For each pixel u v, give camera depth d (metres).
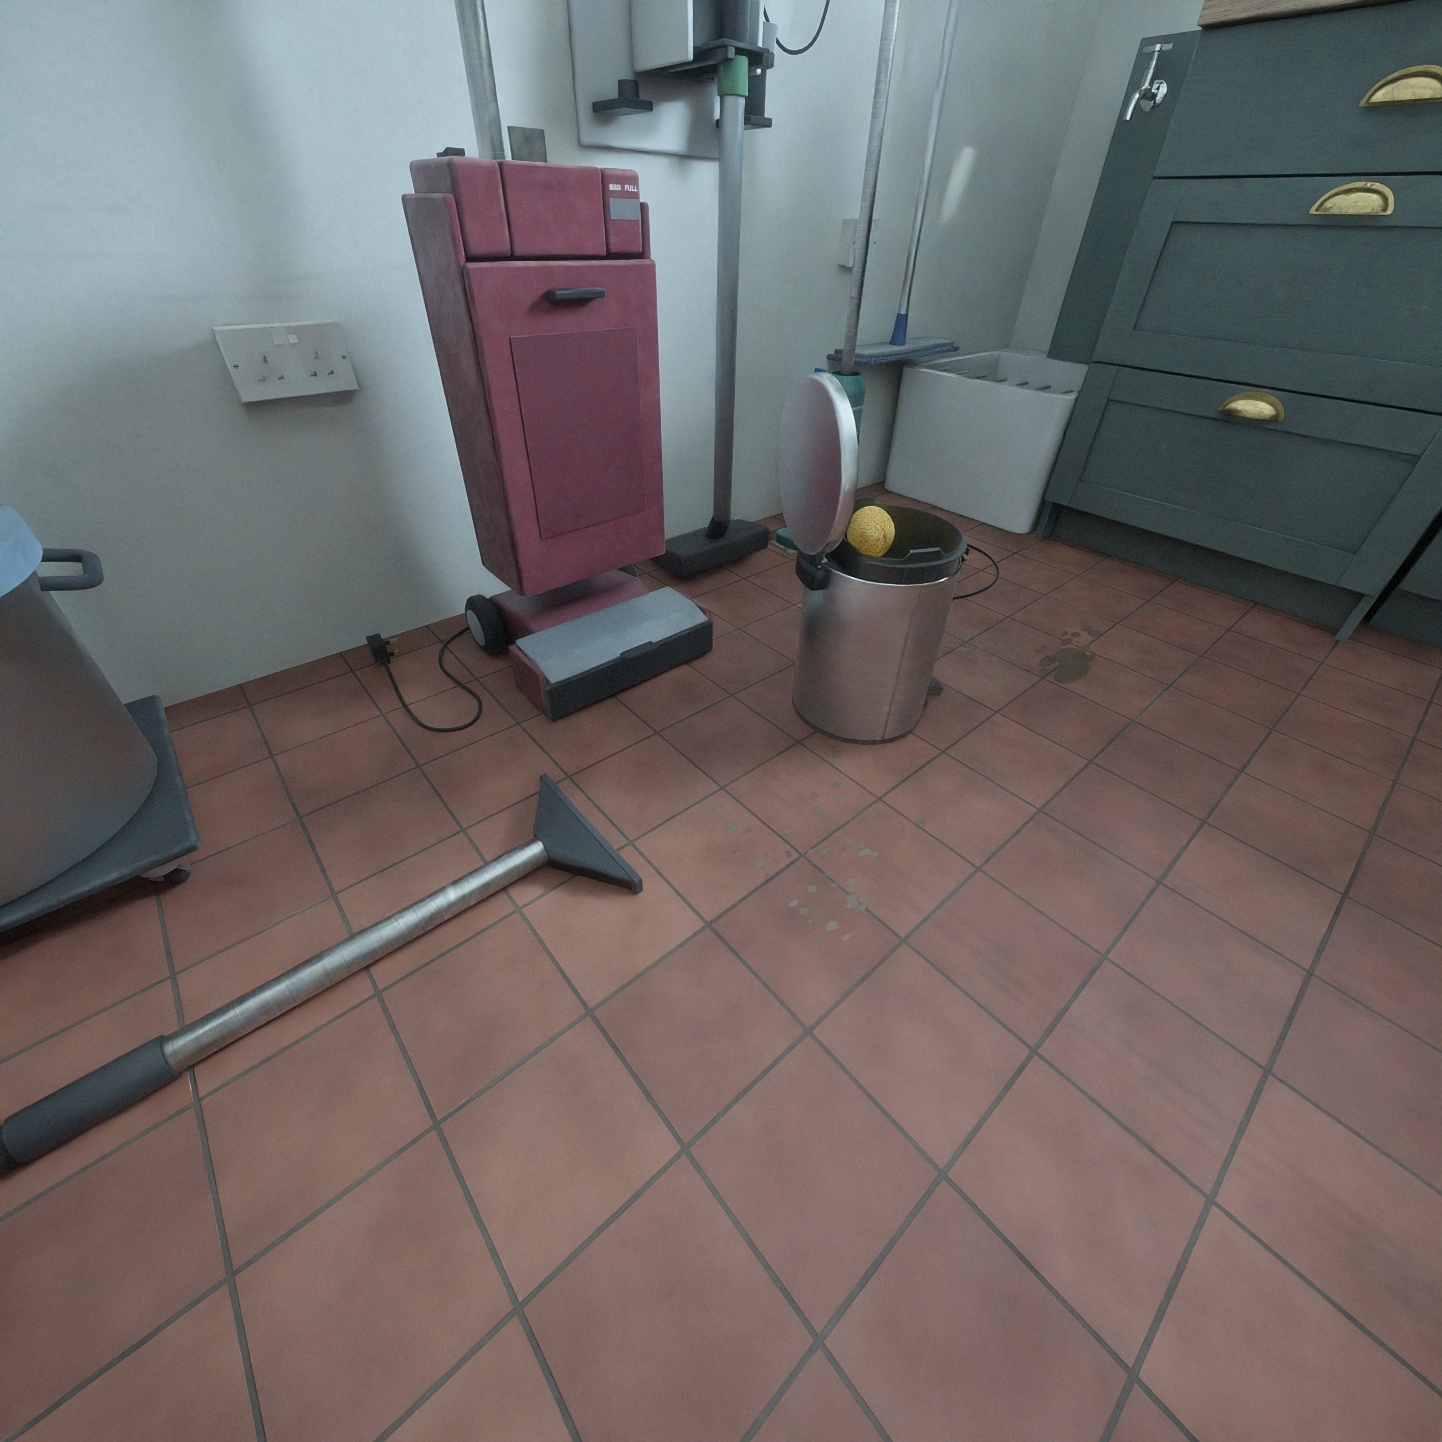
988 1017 0.622
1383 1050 0.606
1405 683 1.105
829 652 0.876
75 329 0.737
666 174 1.084
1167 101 1.437
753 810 0.833
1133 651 1.168
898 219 1.466
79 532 0.821
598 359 0.825
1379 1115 0.561
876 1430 0.408
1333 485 1.131
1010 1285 0.465
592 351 0.815
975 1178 0.517
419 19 0.801
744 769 0.894
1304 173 1.014
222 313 0.811
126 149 0.700
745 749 0.928
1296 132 1.004
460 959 0.658
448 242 0.684
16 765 0.575
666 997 0.631
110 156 0.695
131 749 0.699
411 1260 0.469
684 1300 0.455
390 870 0.744
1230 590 1.358
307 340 0.851
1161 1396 0.423
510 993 0.630
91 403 0.774
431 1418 0.407
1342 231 1.012
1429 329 0.984
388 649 1.117
